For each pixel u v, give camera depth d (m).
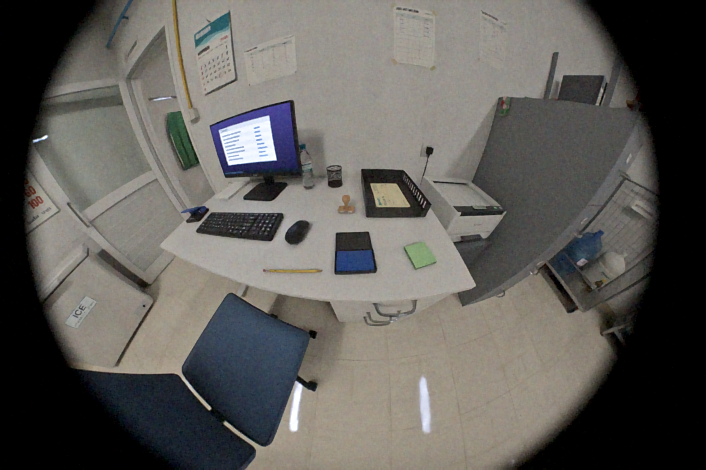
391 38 0.357
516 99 0.295
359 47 0.400
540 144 0.244
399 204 0.546
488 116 0.473
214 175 0.846
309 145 0.704
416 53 0.381
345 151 0.714
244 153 0.544
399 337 0.593
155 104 0.635
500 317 0.484
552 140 0.187
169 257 0.895
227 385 0.162
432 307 0.710
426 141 0.633
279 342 0.328
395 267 0.325
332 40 0.385
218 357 0.228
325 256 0.366
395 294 0.266
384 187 0.669
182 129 1.067
